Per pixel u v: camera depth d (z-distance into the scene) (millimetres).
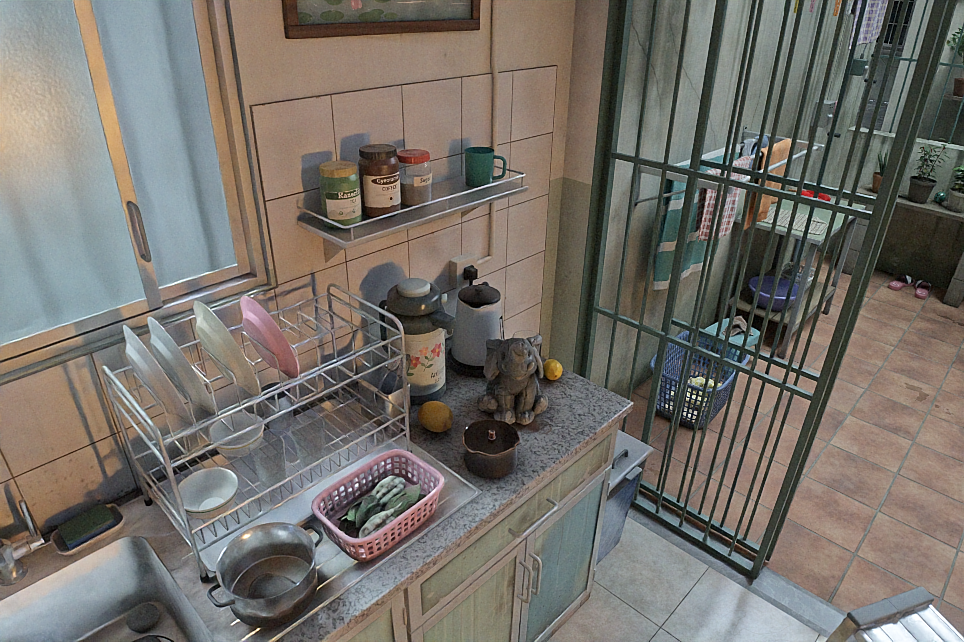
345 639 1123
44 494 1198
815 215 3389
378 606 1133
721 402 2929
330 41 1316
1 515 1149
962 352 3523
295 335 1378
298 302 1488
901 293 4200
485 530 1355
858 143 4369
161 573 1213
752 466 2672
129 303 1232
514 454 1405
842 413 3006
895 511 2437
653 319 3038
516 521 1444
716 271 3432
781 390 1855
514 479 1402
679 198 2480
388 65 1442
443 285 1839
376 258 1616
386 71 1445
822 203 1589
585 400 1667
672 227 2529
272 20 1209
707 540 2277
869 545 2287
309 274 1483
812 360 3429
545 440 1521
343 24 1303
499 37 1661
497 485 1385
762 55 2901
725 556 2216
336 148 1413
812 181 4179
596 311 2256
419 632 1308
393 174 1385
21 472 1151
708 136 2778
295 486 1360
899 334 3699
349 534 1244
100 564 1207
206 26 1172
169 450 1372
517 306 2150
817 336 3664
